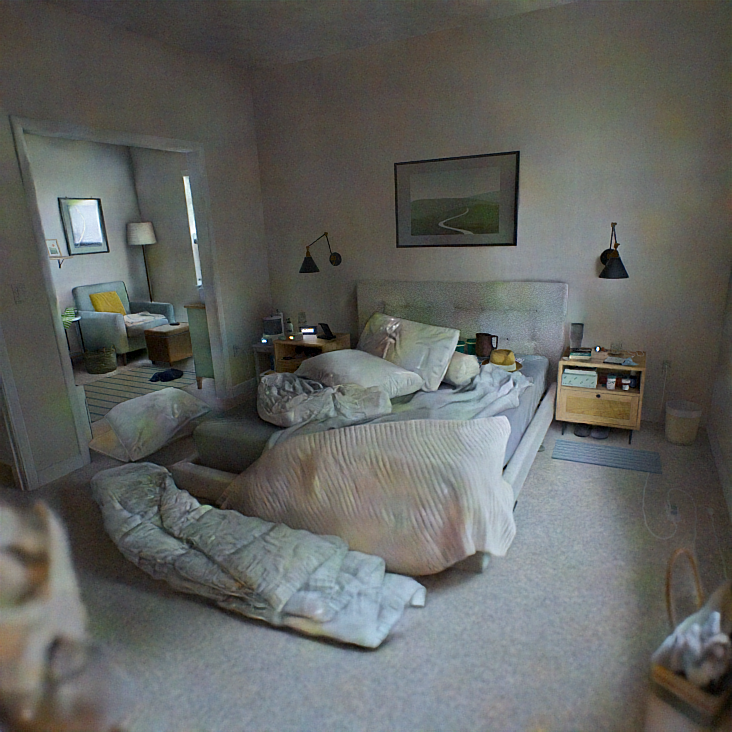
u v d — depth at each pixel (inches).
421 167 155.70
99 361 216.57
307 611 74.00
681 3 119.13
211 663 71.04
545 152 140.05
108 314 223.94
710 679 51.05
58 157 225.98
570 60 131.95
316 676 68.27
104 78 129.22
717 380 131.70
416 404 106.57
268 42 147.48
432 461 84.90
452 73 145.67
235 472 104.61
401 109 154.83
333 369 123.68
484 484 82.29
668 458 123.09
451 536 80.29
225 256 172.33
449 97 147.70
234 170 172.54
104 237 248.02
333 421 99.46
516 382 119.64
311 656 71.45
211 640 74.99
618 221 136.36
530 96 138.22
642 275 137.06
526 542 94.09
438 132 151.62
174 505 97.24
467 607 79.12
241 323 182.25
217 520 93.36
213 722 62.57
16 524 25.78
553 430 141.75
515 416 108.97
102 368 217.63
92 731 24.43
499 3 127.42
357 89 159.42
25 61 112.79
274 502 94.34
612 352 137.32
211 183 163.96
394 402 115.80
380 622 75.86
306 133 171.22
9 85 110.42
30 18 112.93
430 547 80.88
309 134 170.81
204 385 196.11
